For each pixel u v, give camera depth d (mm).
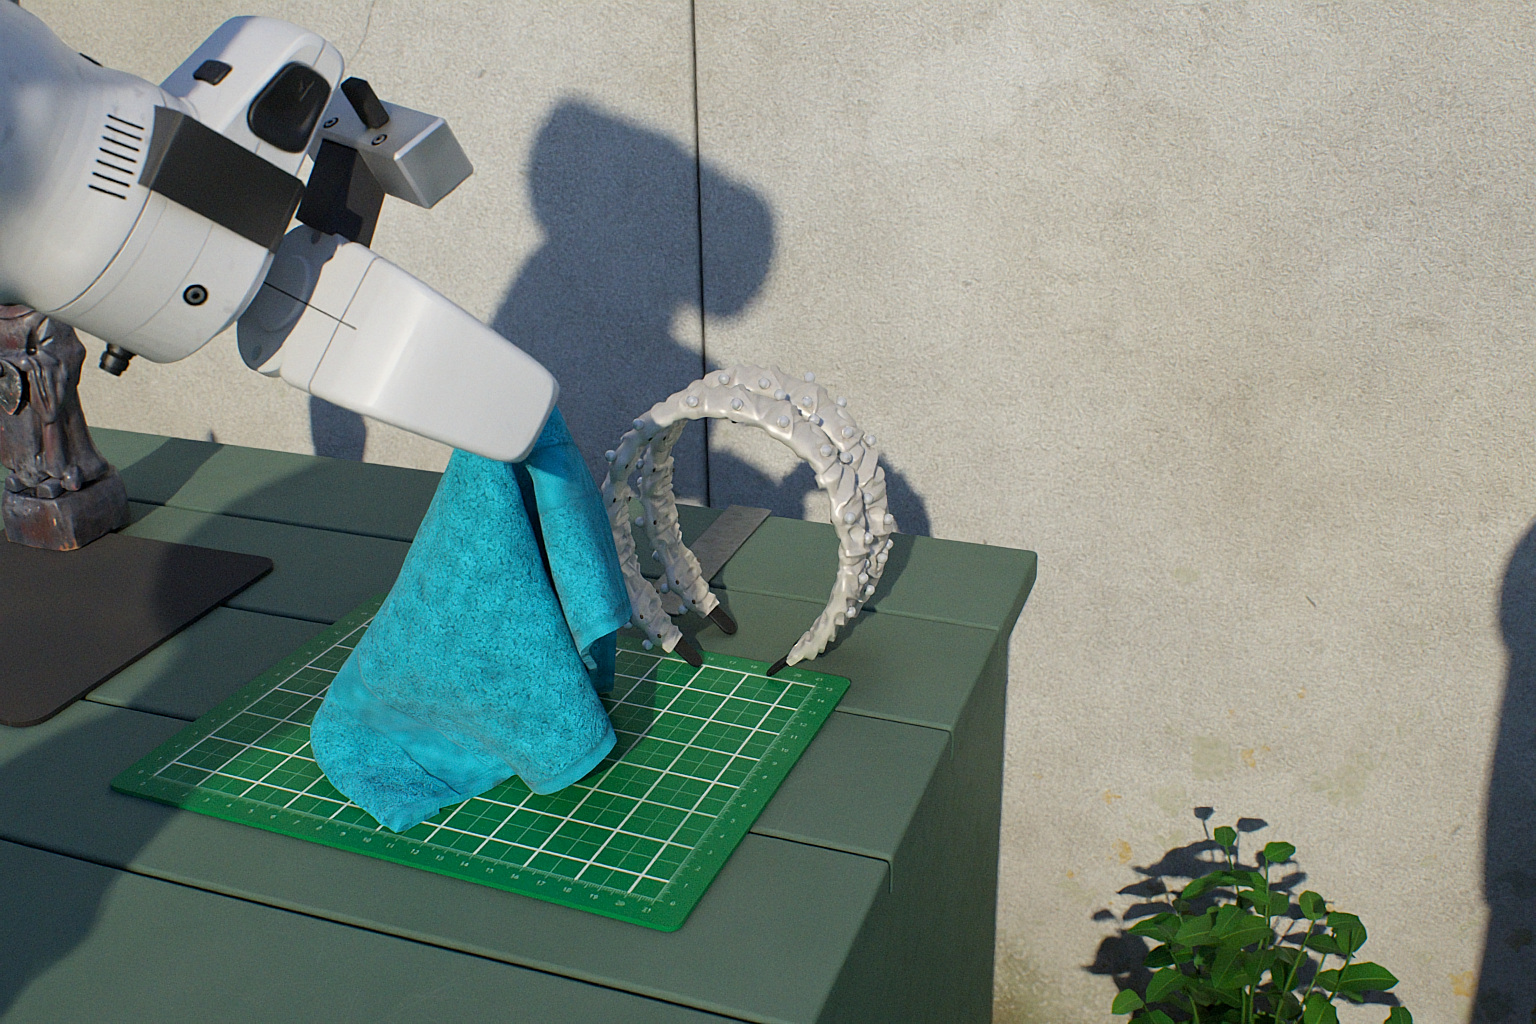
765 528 1014
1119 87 1061
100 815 725
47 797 739
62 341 960
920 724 790
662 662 844
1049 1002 1367
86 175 499
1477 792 1160
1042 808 1296
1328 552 1131
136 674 847
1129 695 1229
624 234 1231
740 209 1189
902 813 715
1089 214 1099
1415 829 1188
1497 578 1097
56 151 491
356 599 927
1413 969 1233
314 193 598
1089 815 1283
